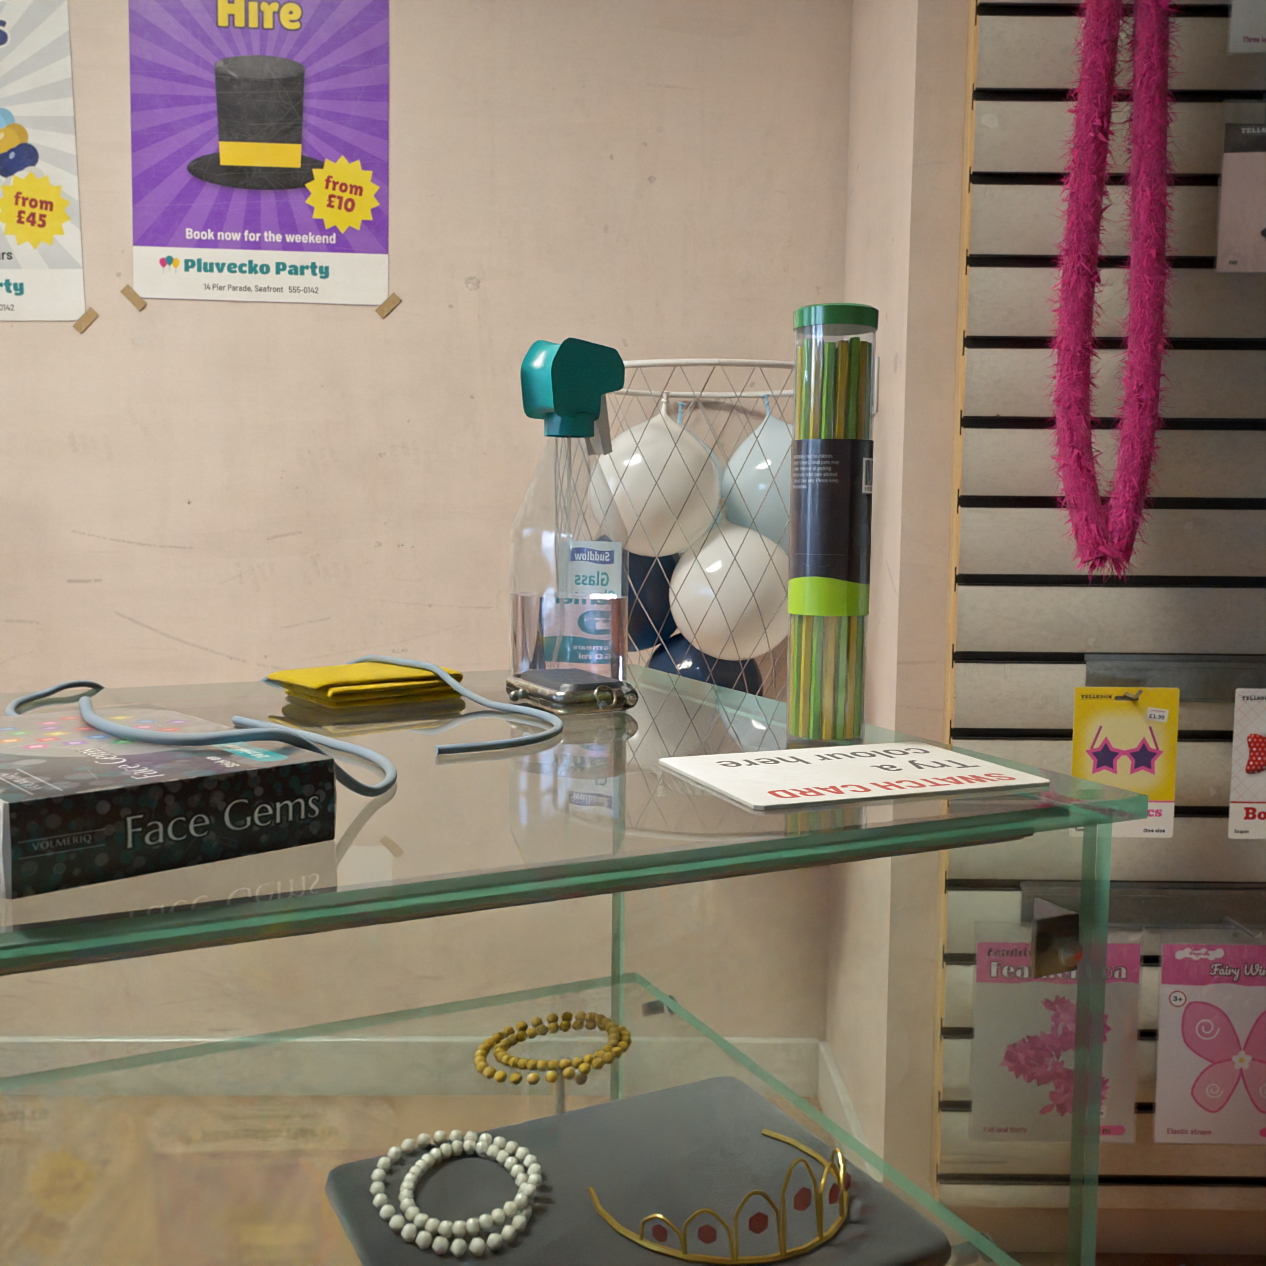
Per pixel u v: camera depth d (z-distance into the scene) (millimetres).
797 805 515
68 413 2125
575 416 857
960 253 1641
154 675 2166
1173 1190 1701
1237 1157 1698
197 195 2095
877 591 1828
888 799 531
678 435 1766
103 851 400
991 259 1601
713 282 2120
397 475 2142
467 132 2093
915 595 1690
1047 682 1637
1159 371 1497
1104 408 1607
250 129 2086
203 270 2105
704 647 1788
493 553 2156
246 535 2147
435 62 2083
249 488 2140
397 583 2158
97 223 2098
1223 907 1665
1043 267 1590
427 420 2134
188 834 418
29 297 2106
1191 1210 1772
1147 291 1487
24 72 2074
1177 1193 1701
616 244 2113
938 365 1663
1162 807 1592
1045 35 1565
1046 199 1582
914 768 588
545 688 750
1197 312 1598
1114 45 1473
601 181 2103
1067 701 1640
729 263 2118
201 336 2117
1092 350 1509
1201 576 1627
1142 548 1623
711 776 564
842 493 642
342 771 495
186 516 2143
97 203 2095
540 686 756
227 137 2087
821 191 2110
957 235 1649
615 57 2086
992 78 1569
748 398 2138
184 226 2099
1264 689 1581
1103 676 1635
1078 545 1516
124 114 2083
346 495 2143
